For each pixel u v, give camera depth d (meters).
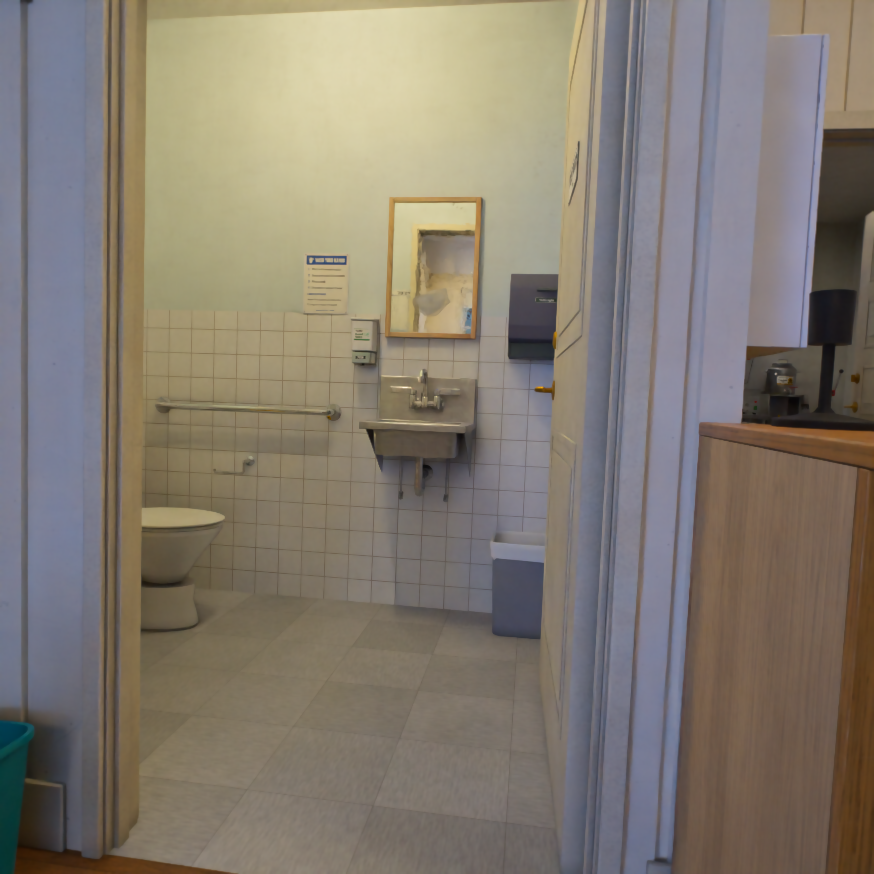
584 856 1.225
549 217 2.774
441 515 2.914
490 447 2.866
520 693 2.119
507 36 2.757
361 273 2.903
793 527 0.668
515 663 2.359
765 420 6.343
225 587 3.080
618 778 1.147
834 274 6.442
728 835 0.823
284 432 2.996
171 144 2.994
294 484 3.003
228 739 1.772
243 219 2.966
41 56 1.243
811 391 6.533
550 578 1.852
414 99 2.827
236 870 1.290
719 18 1.084
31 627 1.332
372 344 2.823
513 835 1.425
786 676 0.668
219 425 3.039
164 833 1.389
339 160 2.888
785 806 0.655
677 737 1.151
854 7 2.565
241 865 1.304
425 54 2.809
